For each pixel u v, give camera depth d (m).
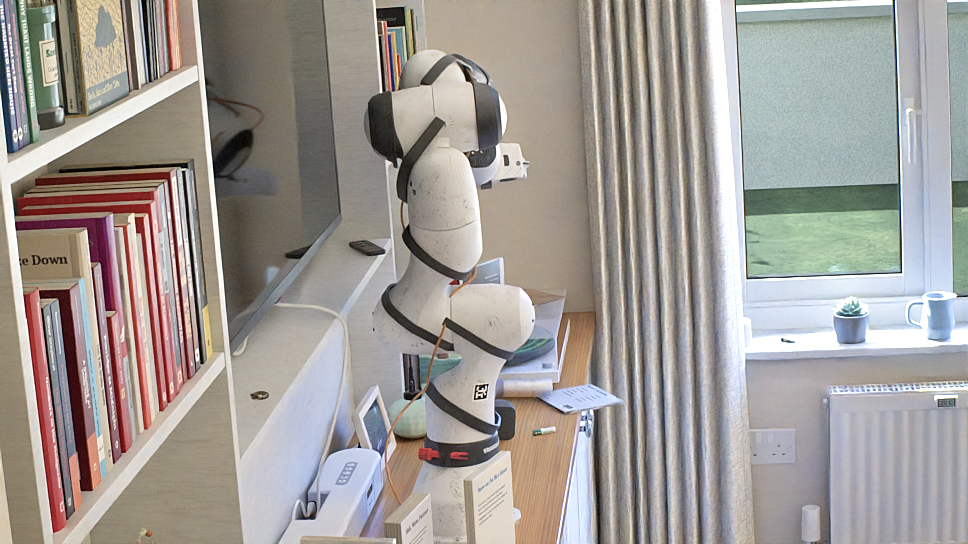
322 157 3.360
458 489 3.026
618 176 4.210
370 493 3.156
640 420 4.322
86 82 1.821
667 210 4.215
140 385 1.972
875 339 4.303
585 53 4.149
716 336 4.290
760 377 4.340
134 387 1.957
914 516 4.240
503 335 3.015
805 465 4.364
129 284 1.950
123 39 1.947
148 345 2.011
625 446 4.333
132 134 2.231
